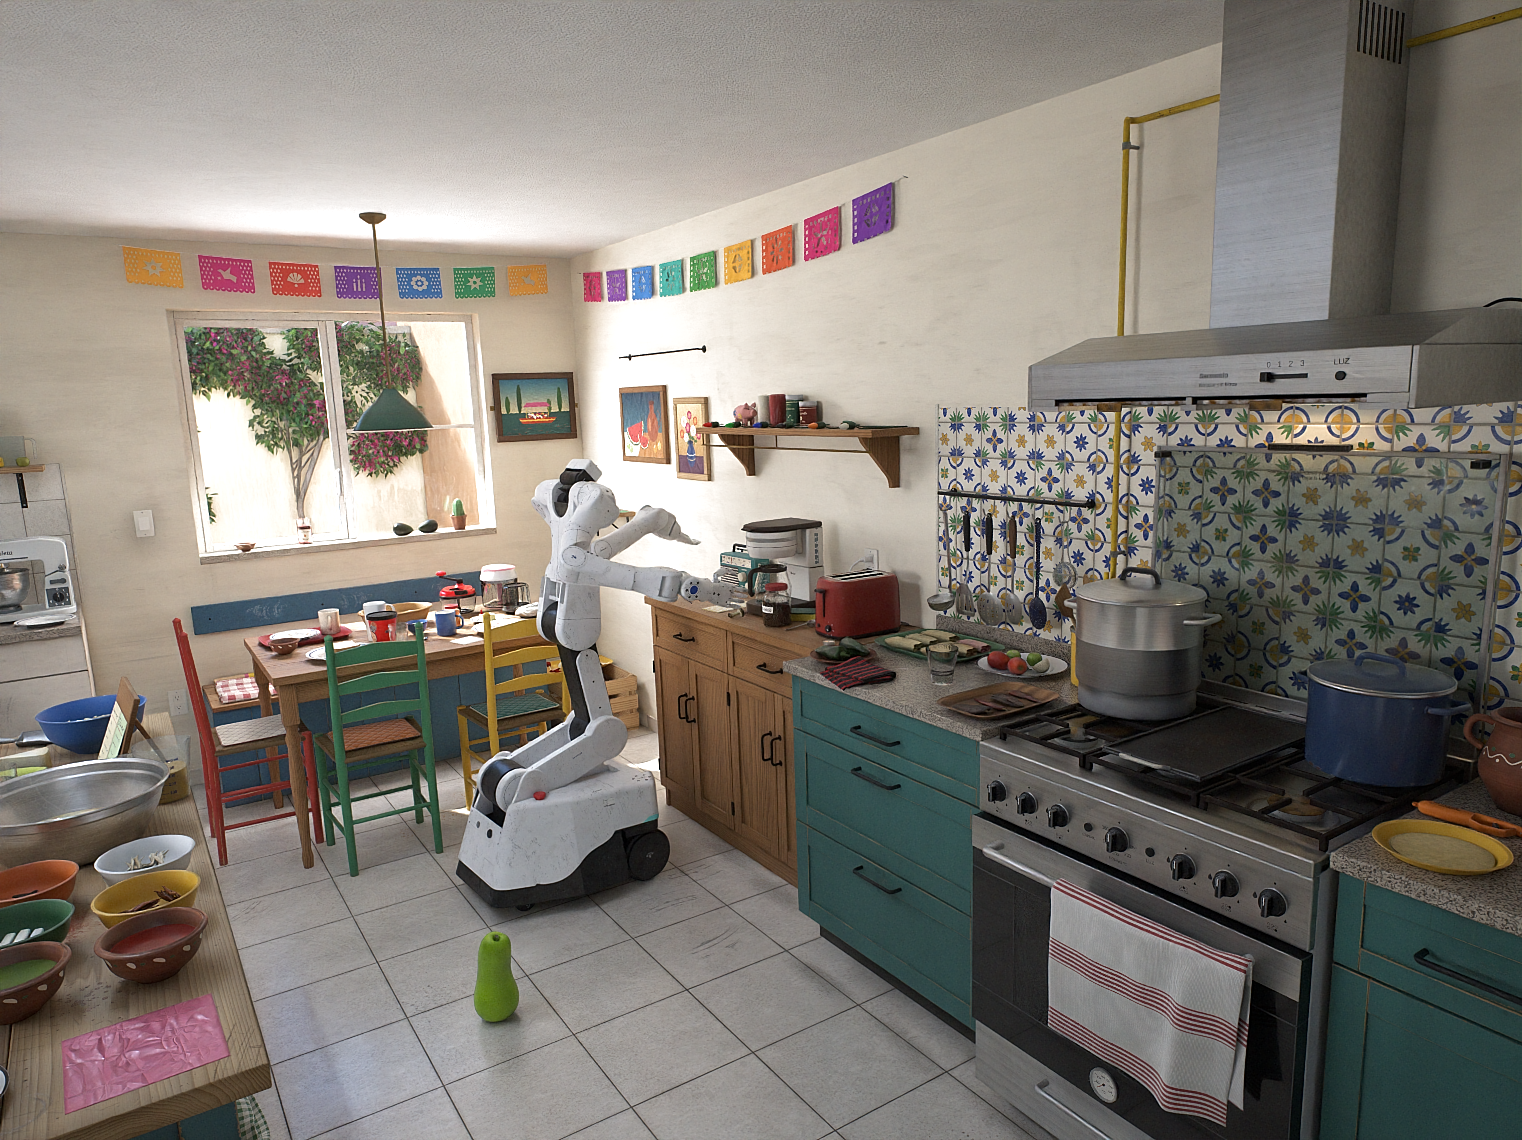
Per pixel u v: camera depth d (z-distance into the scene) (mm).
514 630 3889
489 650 3839
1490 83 1858
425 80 2340
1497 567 1946
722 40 2146
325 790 3920
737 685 3586
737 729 3626
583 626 3458
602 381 5176
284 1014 2864
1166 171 2419
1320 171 1903
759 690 3466
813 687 2894
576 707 3614
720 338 4180
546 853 3340
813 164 3335
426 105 2534
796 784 3035
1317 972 1717
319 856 3873
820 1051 2622
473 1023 2792
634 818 3477
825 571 3778
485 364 5148
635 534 3821
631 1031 2732
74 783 1971
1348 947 1682
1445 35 1891
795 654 3252
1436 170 1949
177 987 1398
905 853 2649
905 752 2595
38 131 2643
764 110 2683
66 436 4227
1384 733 1850
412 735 3812
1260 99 1979
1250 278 2042
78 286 4181
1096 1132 2072
